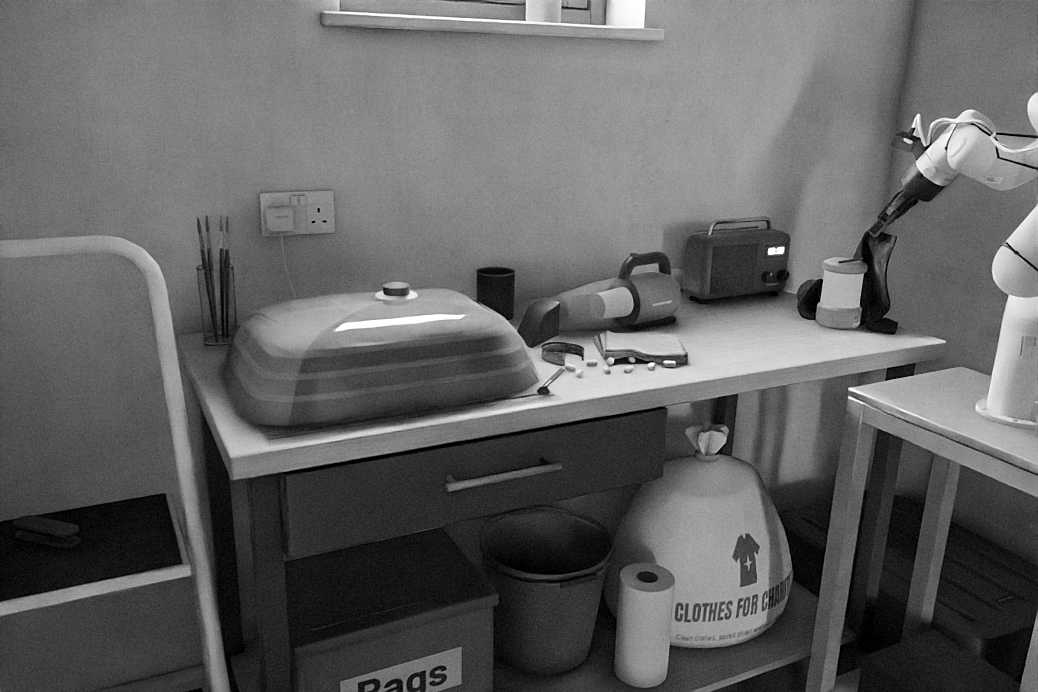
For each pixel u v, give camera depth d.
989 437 1.398
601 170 2.044
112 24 1.524
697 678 1.837
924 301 2.415
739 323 1.868
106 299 1.642
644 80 2.030
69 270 1.600
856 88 2.325
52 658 1.783
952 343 2.352
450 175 1.880
